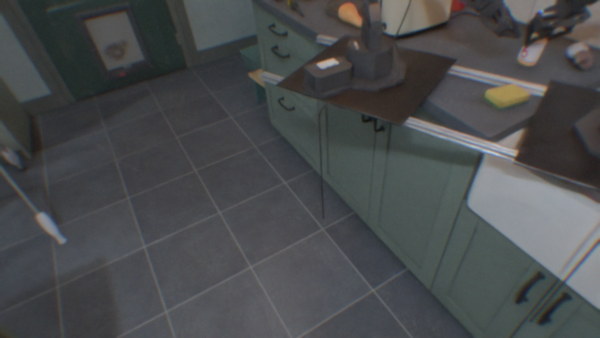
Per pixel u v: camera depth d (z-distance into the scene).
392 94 0.942
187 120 2.575
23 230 1.921
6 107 2.327
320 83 0.931
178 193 2.053
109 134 2.507
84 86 2.813
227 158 2.249
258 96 2.636
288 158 2.215
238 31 3.200
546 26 0.889
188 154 2.299
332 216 1.868
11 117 2.333
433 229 1.242
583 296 0.810
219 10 3.010
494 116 0.893
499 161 0.860
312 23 1.380
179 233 1.846
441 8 1.233
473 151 0.946
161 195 2.050
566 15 0.885
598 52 1.092
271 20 1.689
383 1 1.193
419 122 0.862
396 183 1.341
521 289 0.997
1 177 2.244
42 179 2.208
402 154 1.236
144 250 1.782
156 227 1.883
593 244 0.740
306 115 1.782
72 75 2.727
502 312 1.105
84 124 2.614
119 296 1.610
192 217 1.918
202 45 3.106
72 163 2.302
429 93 0.984
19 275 1.720
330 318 1.483
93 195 2.082
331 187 2.017
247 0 3.083
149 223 1.906
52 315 1.563
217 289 1.607
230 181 2.099
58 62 2.632
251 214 1.909
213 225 1.871
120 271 1.703
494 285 1.099
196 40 3.055
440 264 1.291
